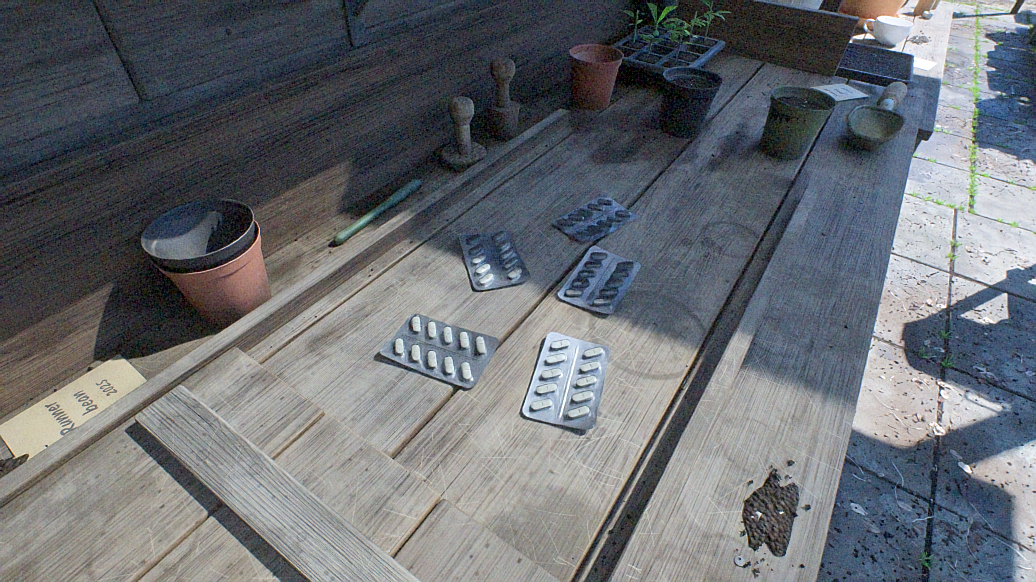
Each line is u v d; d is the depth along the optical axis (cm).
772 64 108.7
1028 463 142.0
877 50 134.9
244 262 45.8
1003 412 154.2
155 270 48.4
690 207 68.0
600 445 42.2
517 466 40.6
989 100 332.7
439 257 59.0
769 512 38.1
